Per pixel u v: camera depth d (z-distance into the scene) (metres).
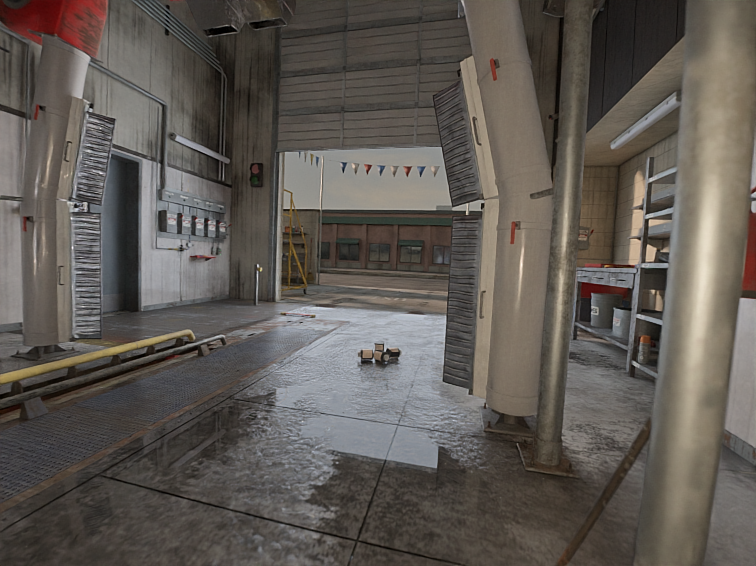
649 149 4.096
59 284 2.515
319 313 5.248
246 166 6.370
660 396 0.624
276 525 1.049
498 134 1.687
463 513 1.136
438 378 2.498
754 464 1.459
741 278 0.557
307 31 5.879
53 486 1.154
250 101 6.283
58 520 1.007
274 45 6.115
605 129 3.649
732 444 1.588
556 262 1.387
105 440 1.468
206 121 5.711
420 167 10.341
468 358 1.944
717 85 0.546
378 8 5.584
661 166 3.831
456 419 1.842
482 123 1.797
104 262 4.371
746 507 1.185
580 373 2.746
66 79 2.369
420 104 5.504
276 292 6.388
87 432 1.523
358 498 1.191
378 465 1.393
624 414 1.976
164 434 1.546
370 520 1.089
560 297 1.380
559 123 1.384
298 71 5.956
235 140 6.396
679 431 0.589
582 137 1.336
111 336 3.259
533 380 1.697
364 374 2.517
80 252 2.596
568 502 1.205
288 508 1.125
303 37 5.911
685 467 0.583
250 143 6.327
